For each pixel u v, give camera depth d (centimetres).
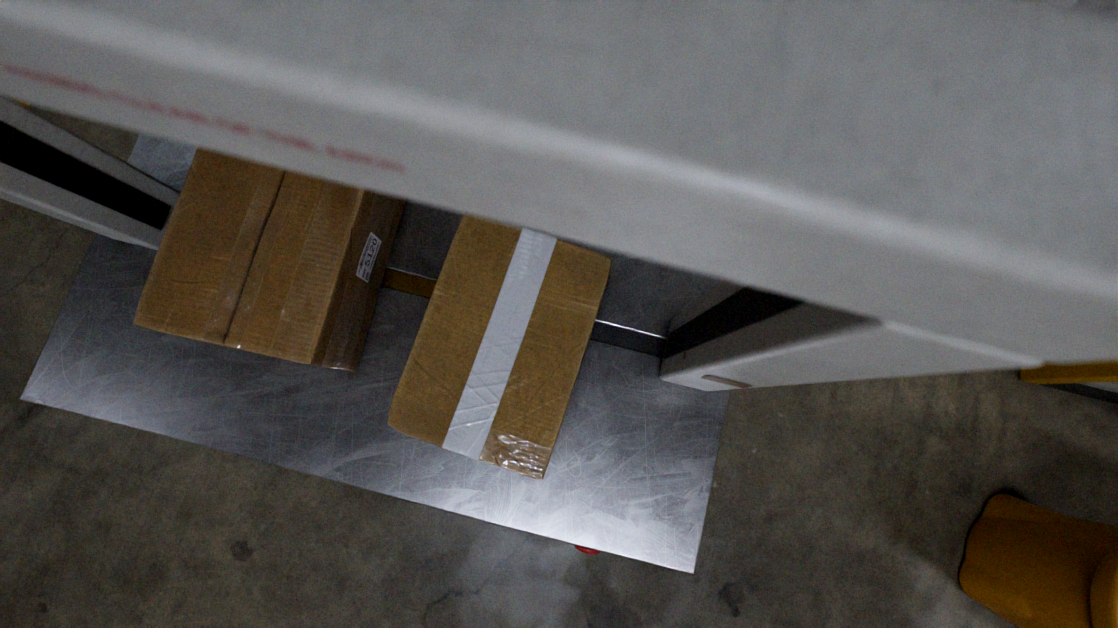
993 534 133.9
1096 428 148.2
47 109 153.8
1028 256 13.2
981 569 133.7
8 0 13.4
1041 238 13.2
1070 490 144.8
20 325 142.3
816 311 27.1
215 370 66.2
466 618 133.1
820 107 13.6
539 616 133.9
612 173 13.7
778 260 16.7
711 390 64.7
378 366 67.1
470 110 13.3
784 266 17.1
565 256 59.3
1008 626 137.7
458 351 57.1
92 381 65.4
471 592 134.3
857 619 136.6
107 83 16.2
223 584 132.4
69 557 132.3
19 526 133.2
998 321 17.0
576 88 13.4
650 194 14.3
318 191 57.7
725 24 14.0
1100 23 14.4
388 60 13.4
